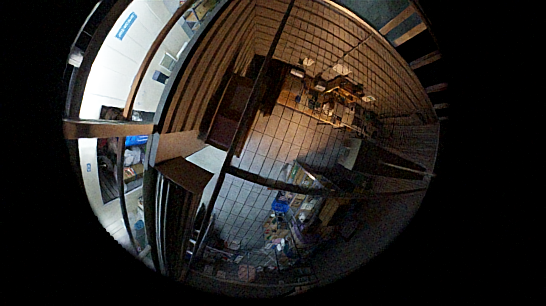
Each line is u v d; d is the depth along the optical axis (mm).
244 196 2705
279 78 2266
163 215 433
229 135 1206
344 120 2252
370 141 2333
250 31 1375
